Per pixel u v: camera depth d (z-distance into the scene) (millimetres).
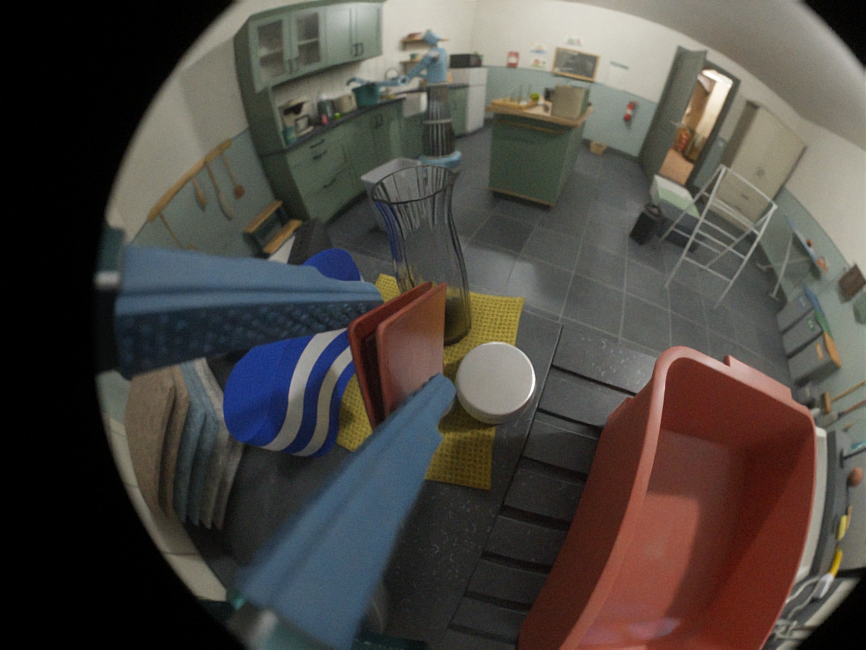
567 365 317
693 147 4511
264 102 534
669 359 164
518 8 1660
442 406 77
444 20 1565
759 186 2266
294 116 906
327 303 57
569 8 1518
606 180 2731
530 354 320
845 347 912
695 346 1500
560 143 1515
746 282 2110
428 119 1721
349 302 68
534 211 2068
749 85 1338
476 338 322
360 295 76
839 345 1005
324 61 755
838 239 1030
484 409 229
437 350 157
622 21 1480
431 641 96
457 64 2173
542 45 2226
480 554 183
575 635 57
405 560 163
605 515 141
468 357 255
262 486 154
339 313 67
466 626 121
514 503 220
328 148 1270
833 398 924
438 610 130
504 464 243
